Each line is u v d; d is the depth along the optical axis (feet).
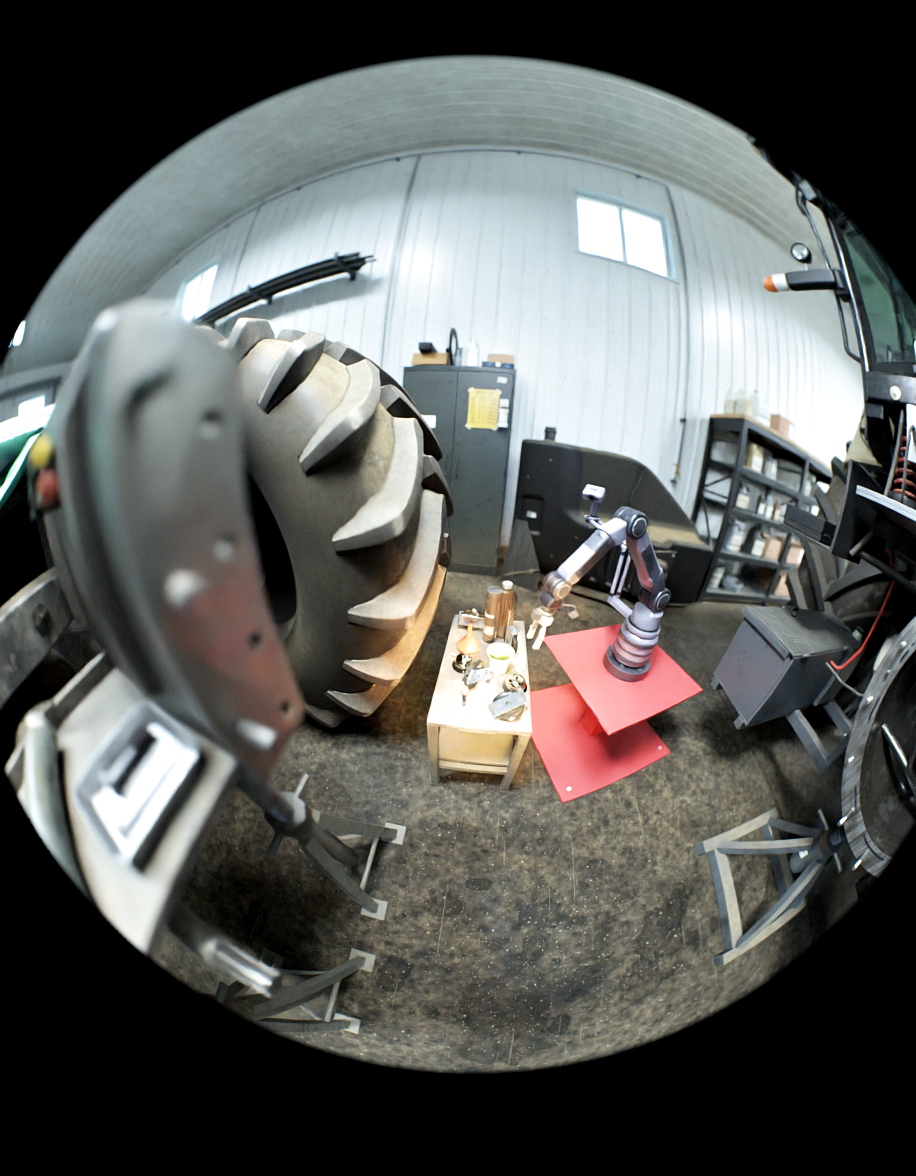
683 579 7.477
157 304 5.336
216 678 0.559
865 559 1.148
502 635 3.805
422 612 3.223
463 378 6.811
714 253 4.169
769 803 1.990
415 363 6.904
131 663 0.412
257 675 0.738
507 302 6.891
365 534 2.130
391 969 0.787
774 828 1.455
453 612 7.200
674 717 4.226
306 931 0.974
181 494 0.432
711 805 2.447
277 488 2.030
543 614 2.665
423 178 4.177
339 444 1.869
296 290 6.630
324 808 2.620
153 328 0.198
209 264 5.123
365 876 1.643
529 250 5.864
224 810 2.019
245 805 2.237
